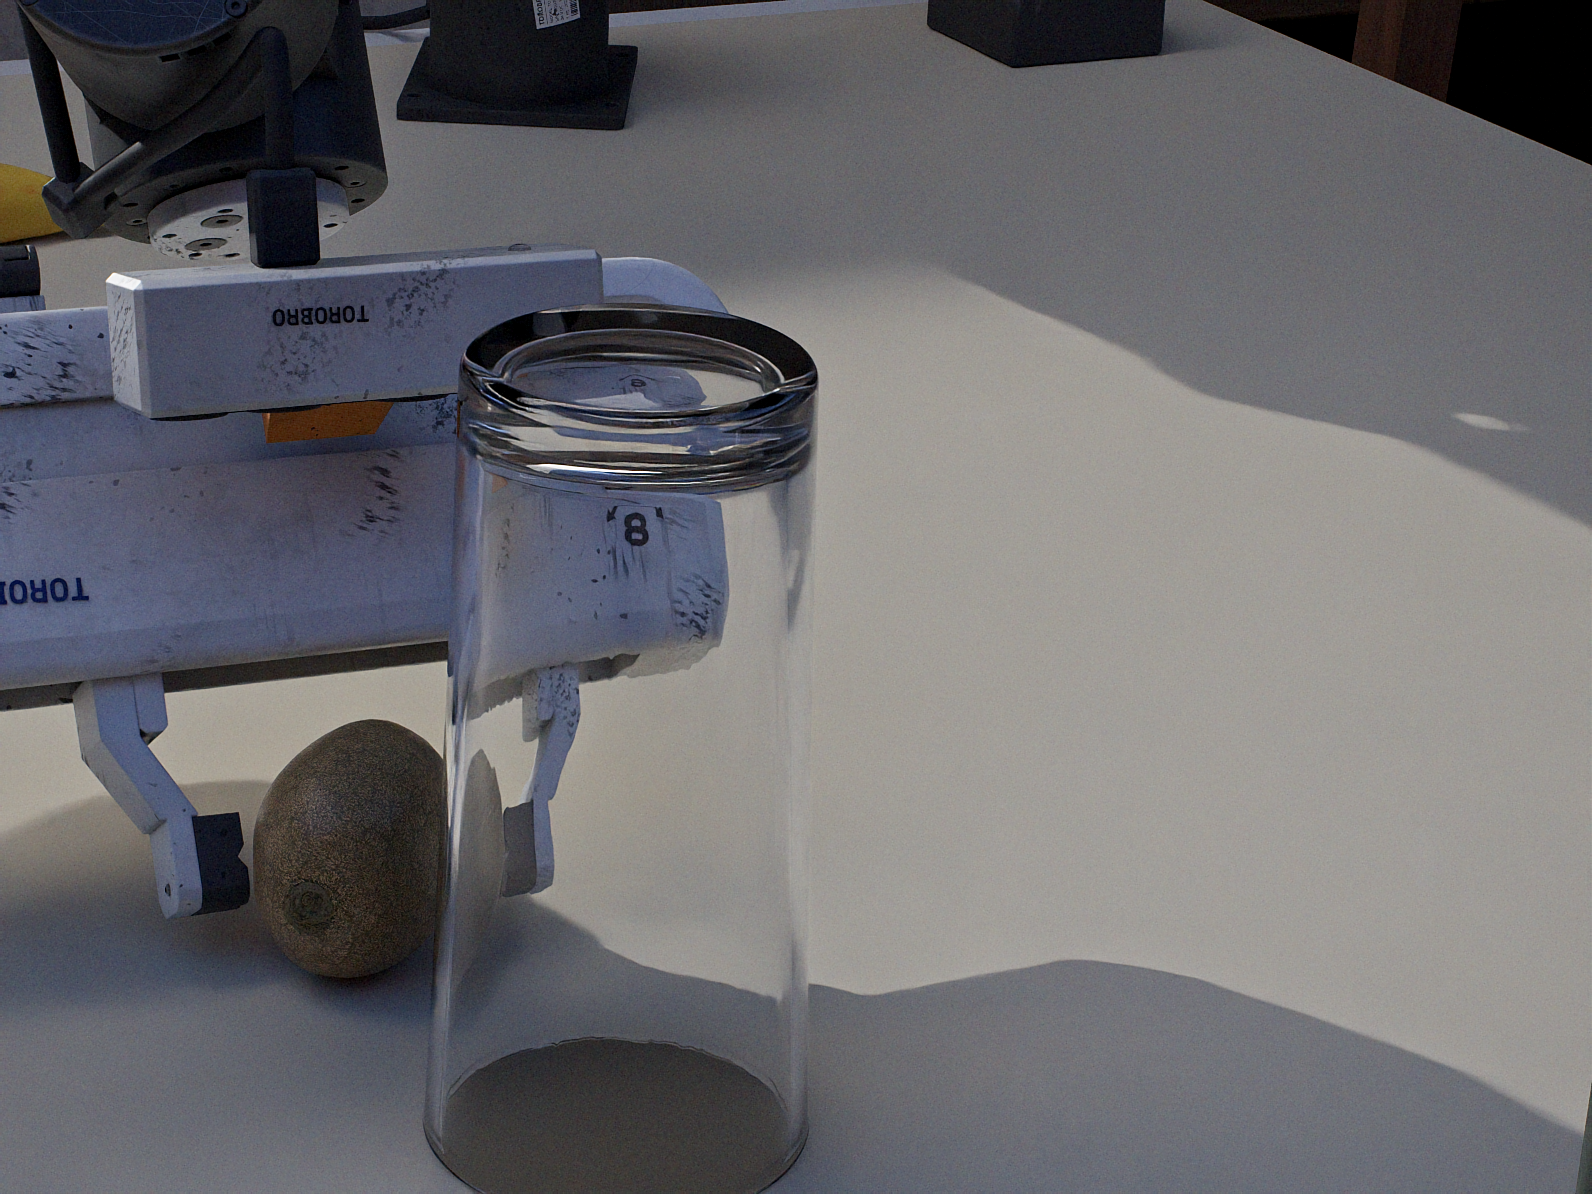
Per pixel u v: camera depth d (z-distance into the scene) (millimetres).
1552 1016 742
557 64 1311
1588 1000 749
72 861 775
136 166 728
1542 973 758
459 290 694
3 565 715
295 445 744
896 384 1075
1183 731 860
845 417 1047
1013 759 842
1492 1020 739
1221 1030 730
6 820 791
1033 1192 672
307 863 709
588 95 1325
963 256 1192
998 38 1419
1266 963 757
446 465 752
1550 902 788
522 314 699
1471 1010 743
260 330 680
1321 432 1053
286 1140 677
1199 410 1066
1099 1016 733
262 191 685
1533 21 2580
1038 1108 700
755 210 1228
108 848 781
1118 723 863
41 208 1155
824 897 775
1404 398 1084
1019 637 907
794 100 1358
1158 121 1354
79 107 1307
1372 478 1021
